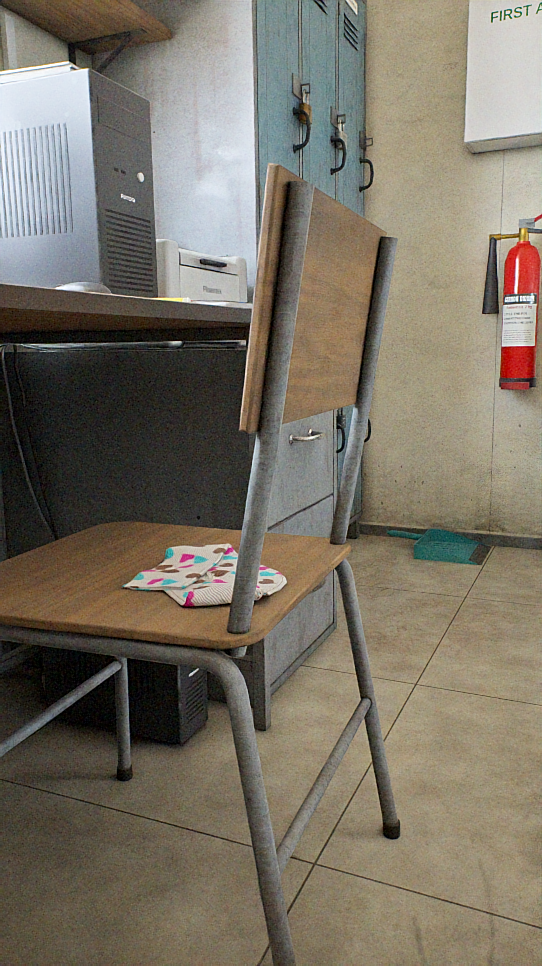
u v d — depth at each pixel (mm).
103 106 1196
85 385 1521
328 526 1802
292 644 1627
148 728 1353
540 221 2441
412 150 2563
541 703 1491
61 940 916
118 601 799
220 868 1033
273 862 704
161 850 1072
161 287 1479
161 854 1063
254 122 1807
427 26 2486
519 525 2617
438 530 2712
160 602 794
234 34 1792
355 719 1003
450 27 2459
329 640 1822
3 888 1005
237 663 1397
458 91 2478
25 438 1604
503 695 1526
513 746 1333
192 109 1864
